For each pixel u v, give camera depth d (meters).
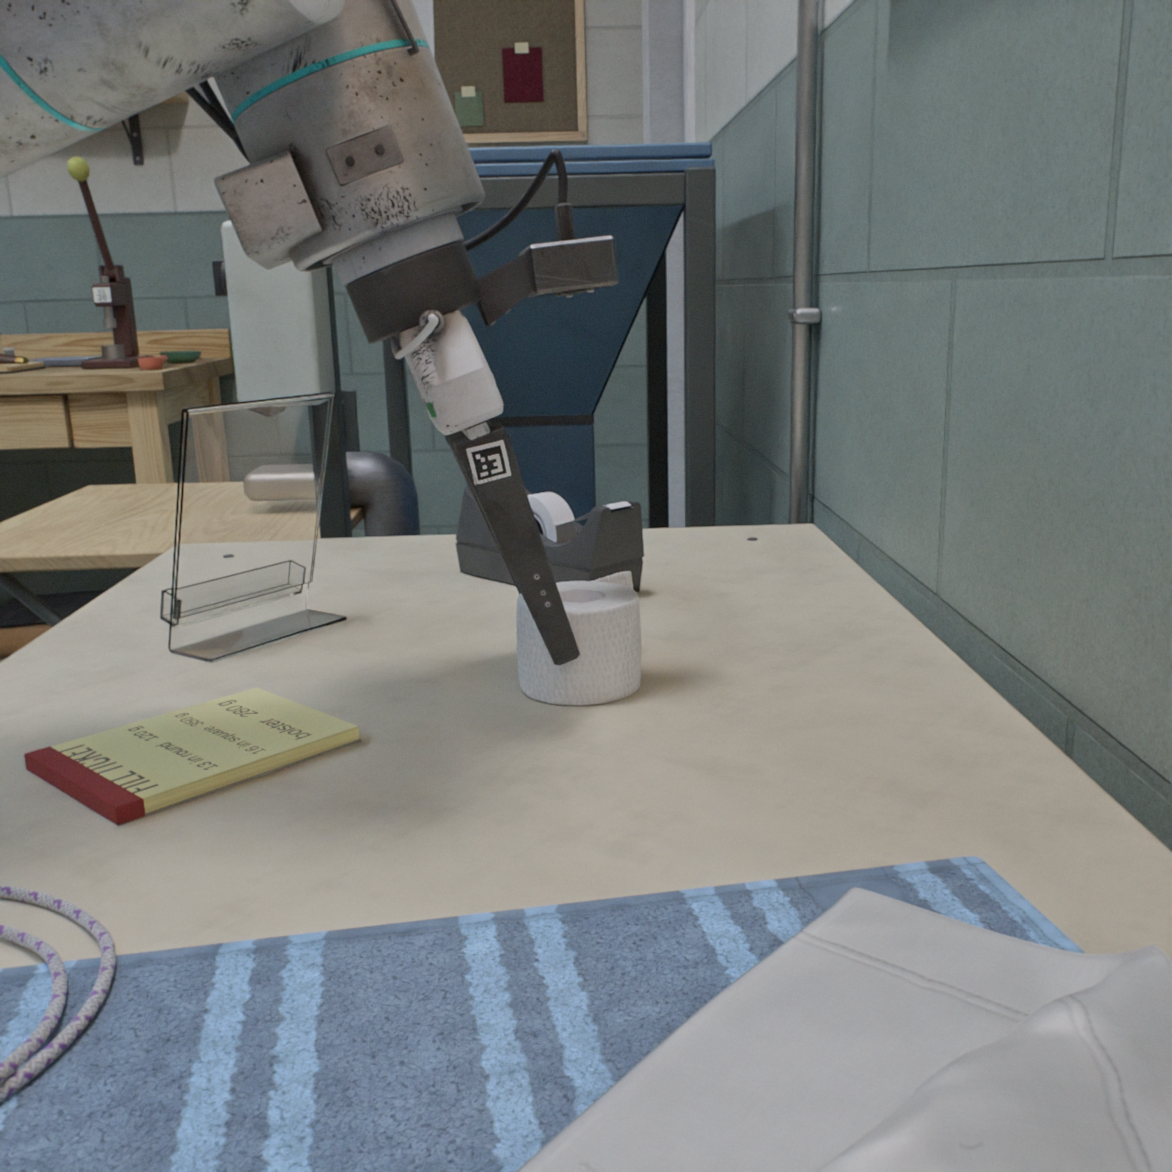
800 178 1.047
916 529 0.800
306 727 0.562
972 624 0.695
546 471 1.445
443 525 3.172
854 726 0.567
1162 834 0.479
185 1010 0.349
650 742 0.554
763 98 1.324
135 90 0.463
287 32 0.457
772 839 0.454
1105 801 0.479
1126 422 0.498
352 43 0.509
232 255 1.101
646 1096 0.303
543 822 0.474
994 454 0.651
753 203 1.412
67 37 0.435
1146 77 0.473
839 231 0.990
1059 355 0.563
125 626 0.775
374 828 0.473
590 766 0.528
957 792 0.492
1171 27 0.452
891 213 0.836
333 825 0.476
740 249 1.522
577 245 0.567
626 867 0.435
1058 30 0.553
